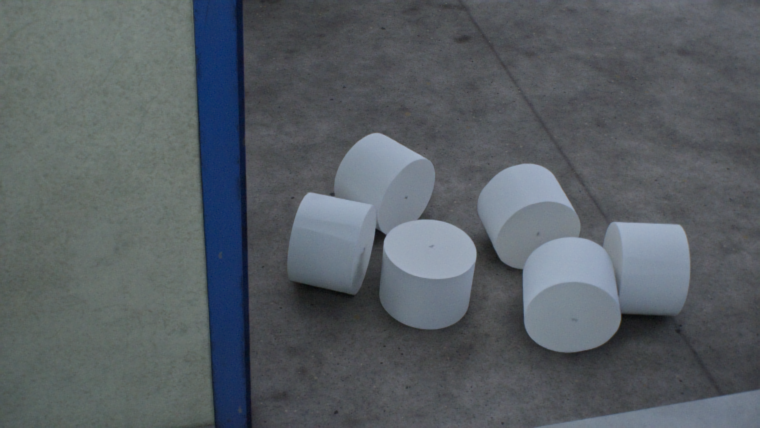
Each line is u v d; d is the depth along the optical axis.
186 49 0.973
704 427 1.450
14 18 0.915
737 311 1.636
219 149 1.046
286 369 1.495
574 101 2.088
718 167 1.937
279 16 2.296
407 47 2.219
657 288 1.538
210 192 1.075
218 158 1.052
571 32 2.308
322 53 2.182
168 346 1.189
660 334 1.588
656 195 1.860
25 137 0.988
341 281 1.559
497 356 1.536
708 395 1.496
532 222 1.628
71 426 1.229
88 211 1.054
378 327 1.570
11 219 1.038
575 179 1.884
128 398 1.223
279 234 1.724
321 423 1.422
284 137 1.939
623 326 1.598
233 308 1.176
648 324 1.604
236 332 1.199
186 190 1.067
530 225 1.631
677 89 2.145
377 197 1.658
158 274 1.124
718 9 2.436
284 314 1.581
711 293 1.666
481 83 2.122
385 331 1.564
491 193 1.669
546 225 1.638
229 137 1.041
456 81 2.123
